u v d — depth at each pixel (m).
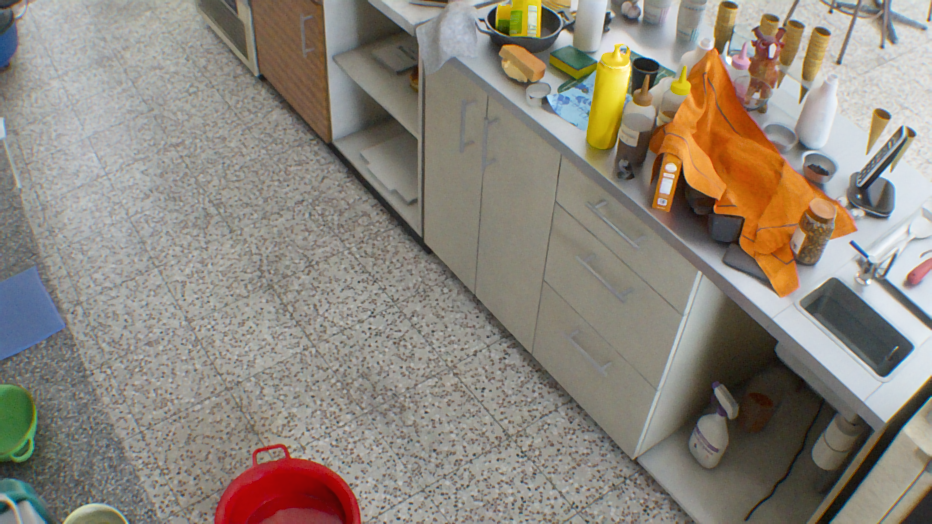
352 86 2.976
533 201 2.120
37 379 1.358
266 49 3.235
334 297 2.725
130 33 3.821
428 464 2.325
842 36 4.139
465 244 2.531
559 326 2.272
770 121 1.978
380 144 3.055
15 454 1.197
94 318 2.606
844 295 1.624
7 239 1.589
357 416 2.421
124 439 2.307
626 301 1.906
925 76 3.958
